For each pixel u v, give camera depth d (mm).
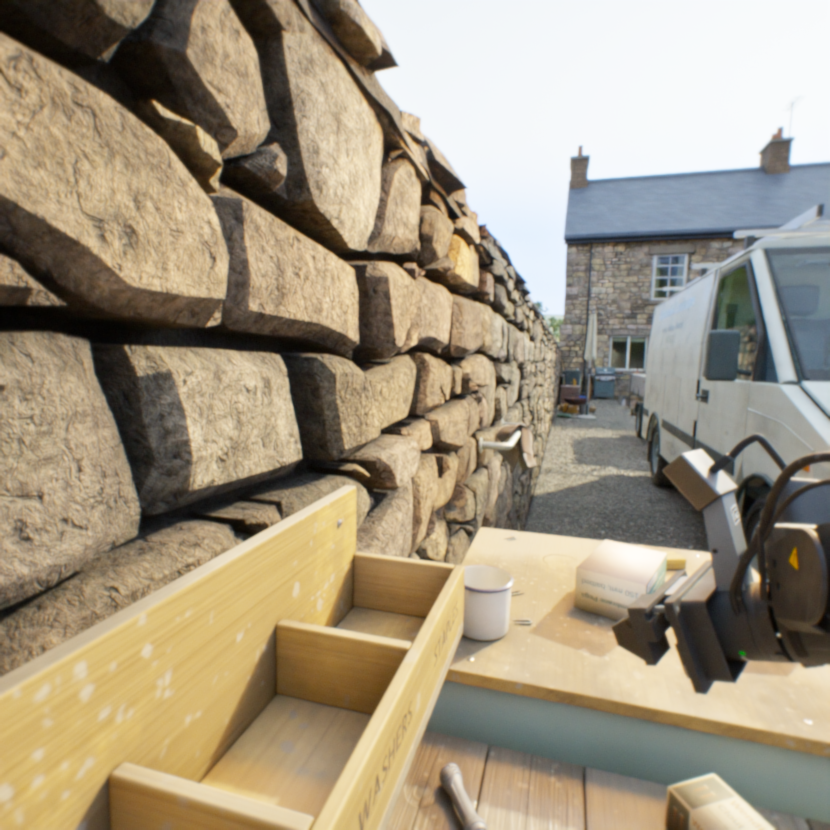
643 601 410
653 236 16627
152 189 317
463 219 1250
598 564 878
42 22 287
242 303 468
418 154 870
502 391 2219
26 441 267
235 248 454
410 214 858
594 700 642
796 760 604
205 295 368
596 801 582
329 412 612
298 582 392
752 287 2787
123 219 298
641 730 650
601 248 17384
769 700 643
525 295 3015
